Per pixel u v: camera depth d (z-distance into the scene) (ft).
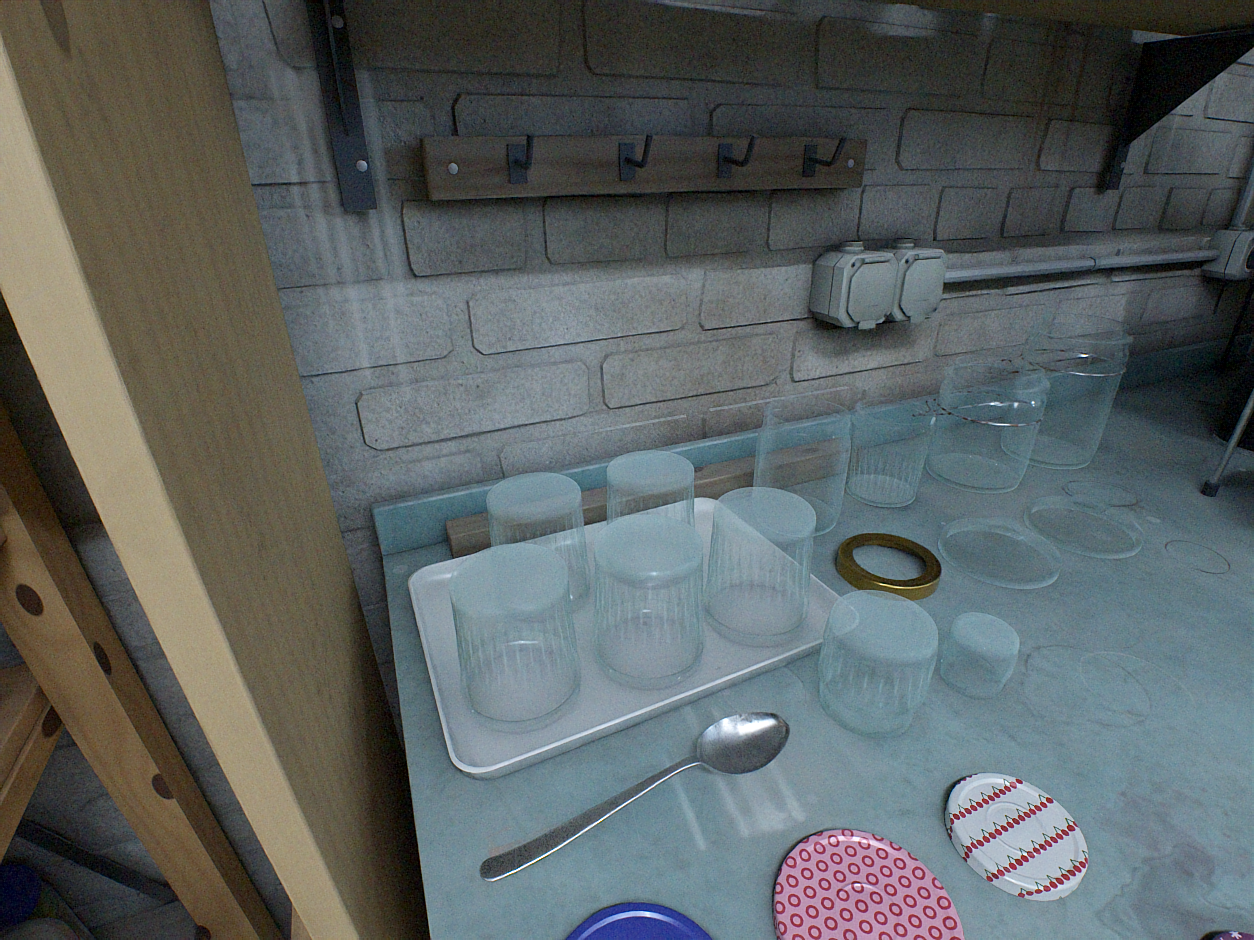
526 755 1.112
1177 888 0.905
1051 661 1.363
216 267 0.879
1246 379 2.297
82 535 1.547
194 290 0.741
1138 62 2.312
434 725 1.248
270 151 1.381
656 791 1.103
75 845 1.835
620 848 1.008
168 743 1.795
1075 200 2.477
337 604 1.412
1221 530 1.834
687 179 1.706
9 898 1.641
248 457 0.856
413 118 1.467
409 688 1.342
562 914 0.914
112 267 0.502
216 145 1.034
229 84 1.308
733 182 1.763
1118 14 1.820
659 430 2.133
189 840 1.833
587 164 1.585
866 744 1.182
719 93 1.743
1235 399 2.350
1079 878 0.903
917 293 2.084
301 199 1.454
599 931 0.866
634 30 1.577
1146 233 2.778
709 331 2.059
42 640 1.432
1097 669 1.335
